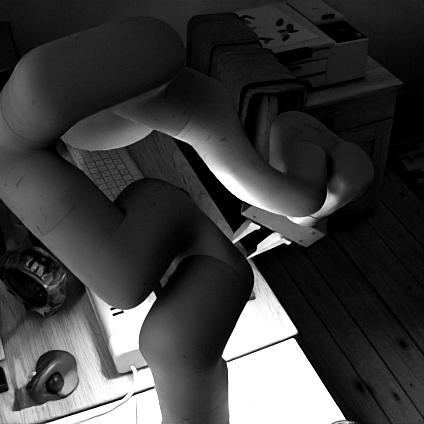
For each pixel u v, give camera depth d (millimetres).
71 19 1912
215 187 1823
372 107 1990
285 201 769
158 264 670
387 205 2417
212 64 1531
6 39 1643
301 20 1940
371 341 1939
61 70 572
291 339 1042
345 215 2274
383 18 2402
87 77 585
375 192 2264
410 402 1757
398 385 1807
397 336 1947
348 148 834
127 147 1486
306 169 774
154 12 2015
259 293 1140
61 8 1873
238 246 1231
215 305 691
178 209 707
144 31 626
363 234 2302
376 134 2076
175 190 718
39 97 562
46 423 928
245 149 733
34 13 1845
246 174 742
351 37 1870
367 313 2026
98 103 595
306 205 777
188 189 1363
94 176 1372
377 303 2055
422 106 2789
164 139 1504
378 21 2402
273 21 1933
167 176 1399
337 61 1880
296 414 932
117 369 1000
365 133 2052
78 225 629
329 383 1831
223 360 753
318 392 960
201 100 720
